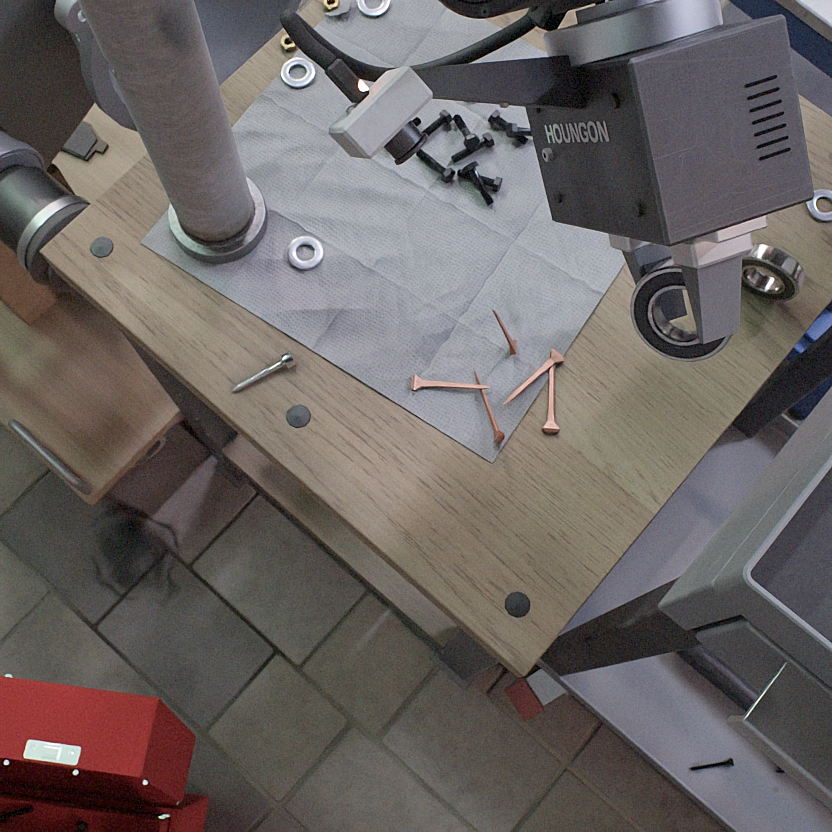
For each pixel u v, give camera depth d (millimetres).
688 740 1066
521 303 687
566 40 410
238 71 742
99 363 1191
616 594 1111
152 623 1229
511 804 1170
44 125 979
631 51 397
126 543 1255
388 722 1198
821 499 466
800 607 451
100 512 1269
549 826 1162
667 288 455
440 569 634
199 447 1295
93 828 1029
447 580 632
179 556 1254
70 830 1028
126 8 453
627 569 1120
